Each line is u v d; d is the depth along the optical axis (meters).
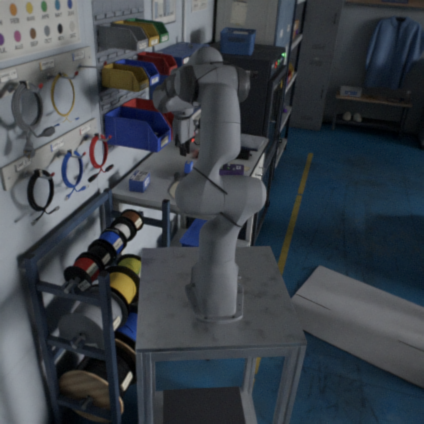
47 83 1.434
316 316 2.620
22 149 1.377
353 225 3.606
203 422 1.703
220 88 1.147
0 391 1.500
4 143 1.295
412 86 5.545
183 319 1.258
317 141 5.342
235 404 1.781
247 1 2.900
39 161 1.448
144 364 1.195
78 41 1.550
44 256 1.603
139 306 1.295
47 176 1.427
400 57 5.289
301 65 5.381
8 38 1.226
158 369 2.224
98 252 1.576
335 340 2.458
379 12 5.274
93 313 1.603
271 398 2.110
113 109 1.879
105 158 1.763
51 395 1.770
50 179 1.429
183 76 1.201
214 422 1.706
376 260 3.181
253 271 1.475
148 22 1.895
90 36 1.624
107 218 1.945
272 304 1.335
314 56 5.290
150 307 1.294
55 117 1.510
